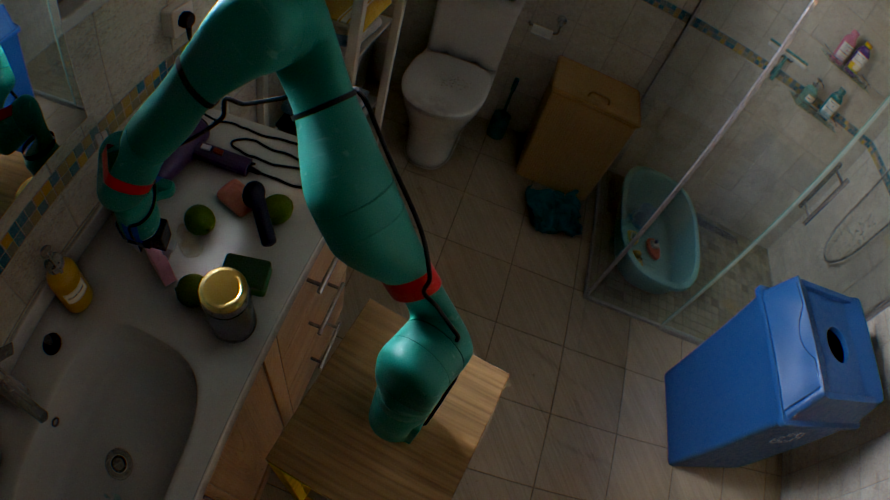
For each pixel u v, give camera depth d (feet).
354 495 2.444
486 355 6.219
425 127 6.715
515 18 6.452
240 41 1.162
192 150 3.217
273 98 1.536
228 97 1.410
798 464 5.864
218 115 3.670
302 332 3.969
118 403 2.675
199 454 2.321
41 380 2.196
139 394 2.755
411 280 1.759
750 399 4.613
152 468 2.533
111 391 2.690
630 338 6.881
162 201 3.110
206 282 2.405
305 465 2.467
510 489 5.318
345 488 2.454
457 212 7.373
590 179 7.720
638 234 5.763
